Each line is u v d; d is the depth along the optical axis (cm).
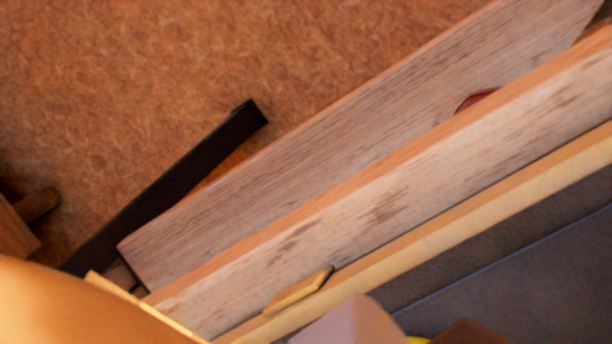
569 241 35.6
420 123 97.4
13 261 8.0
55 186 162.2
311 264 44.8
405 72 95.9
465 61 93.2
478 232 37.3
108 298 8.3
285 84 138.7
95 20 146.6
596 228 35.0
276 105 140.6
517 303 37.4
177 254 115.5
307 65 136.3
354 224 43.1
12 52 154.8
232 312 47.6
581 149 34.6
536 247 36.2
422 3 126.7
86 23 147.4
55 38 150.6
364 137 100.4
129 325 8.0
